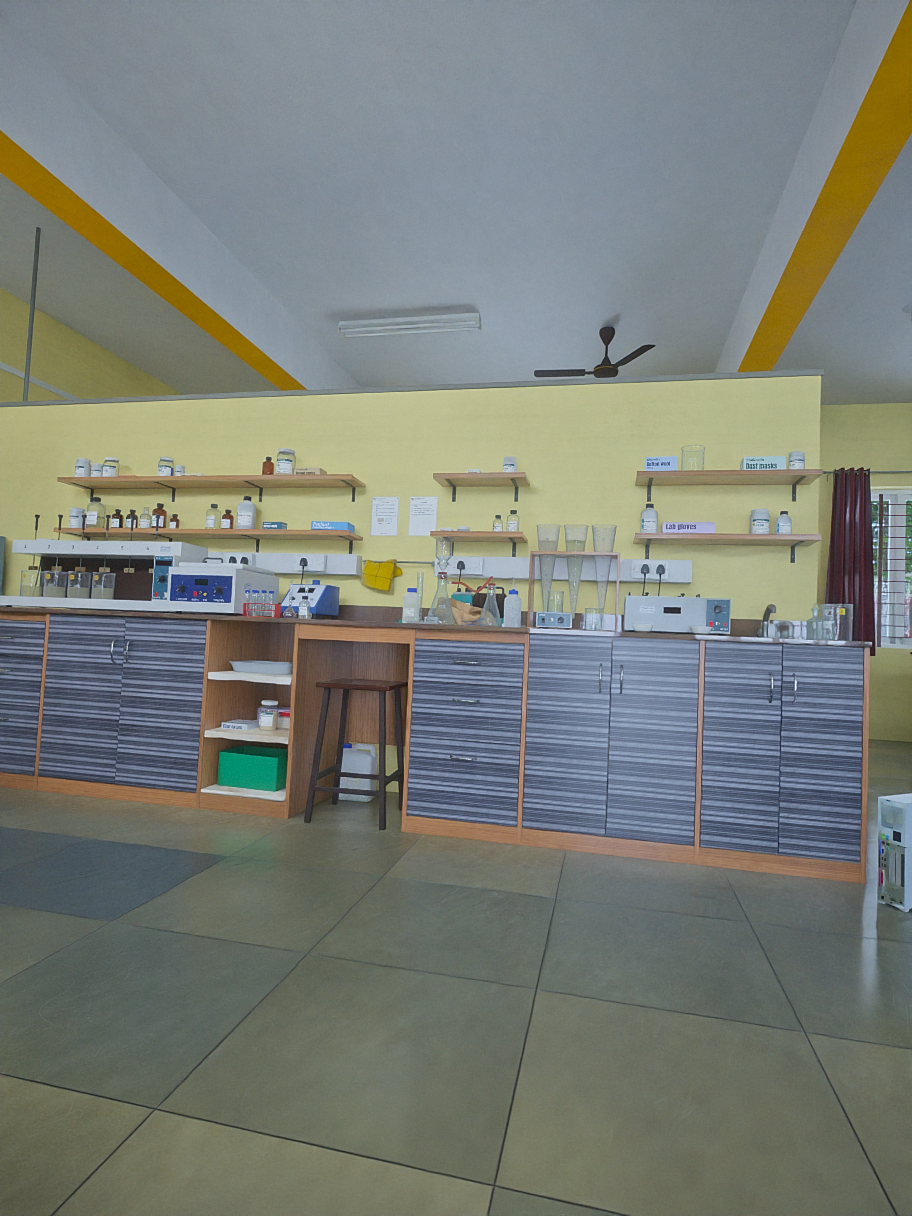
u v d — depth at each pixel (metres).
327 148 3.648
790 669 2.561
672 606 2.773
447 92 3.237
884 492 7.043
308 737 3.149
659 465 3.232
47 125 3.175
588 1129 1.155
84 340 6.202
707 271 4.671
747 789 2.570
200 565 3.236
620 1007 1.549
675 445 3.361
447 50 3.005
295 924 1.910
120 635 3.213
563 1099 1.228
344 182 3.917
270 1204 0.976
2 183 4.065
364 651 3.644
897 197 3.833
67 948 1.710
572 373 5.596
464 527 3.440
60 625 3.290
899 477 6.885
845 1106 1.244
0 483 4.252
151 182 3.884
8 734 3.320
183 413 3.990
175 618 3.154
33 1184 0.992
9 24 2.963
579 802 2.703
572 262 4.635
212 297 4.501
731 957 1.827
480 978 1.653
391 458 3.687
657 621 2.783
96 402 4.117
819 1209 1.011
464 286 5.015
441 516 3.606
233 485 3.814
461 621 3.059
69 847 2.472
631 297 5.065
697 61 3.004
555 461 3.488
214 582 3.147
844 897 2.318
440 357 6.307
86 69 3.197
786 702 2.557
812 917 2.129
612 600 3.385
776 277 3.926
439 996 1.562
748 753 2.576
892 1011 1.585
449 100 3.285
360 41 2.980
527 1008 1.527
